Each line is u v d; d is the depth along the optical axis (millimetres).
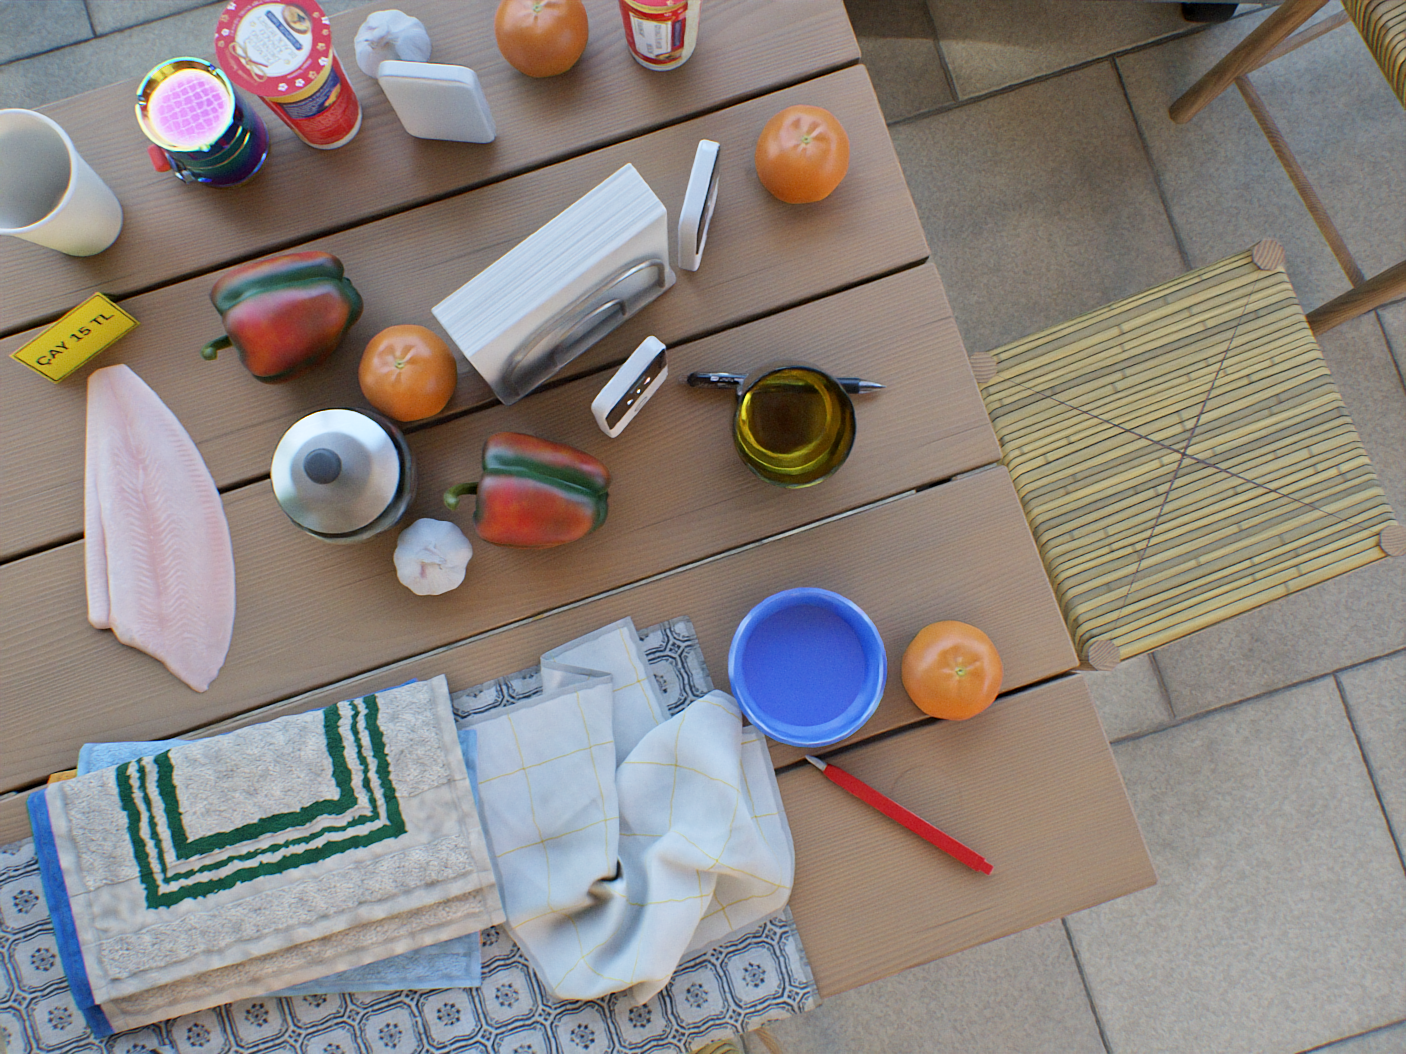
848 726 784
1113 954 1424
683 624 818
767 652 810
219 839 773
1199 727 1448
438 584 788
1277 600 1107
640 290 830
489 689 814
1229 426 1116
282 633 818
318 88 759
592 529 792
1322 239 1501
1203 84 1425
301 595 820
